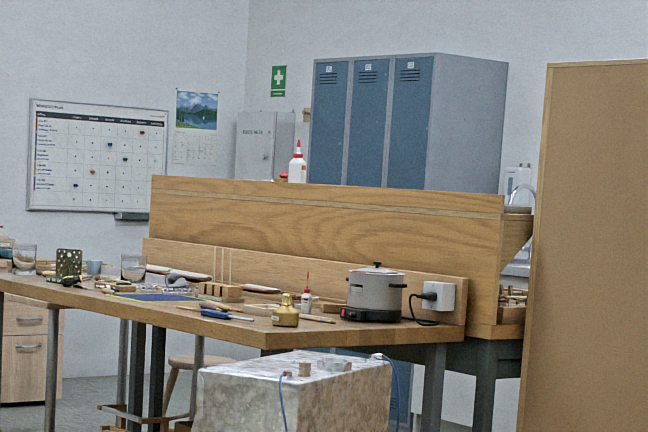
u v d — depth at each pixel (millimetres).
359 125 6690
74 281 4135
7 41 7262
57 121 7483
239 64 8207
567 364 3523
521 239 3610
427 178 6323
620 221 3372
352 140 6735
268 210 4340
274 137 7795
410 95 6394
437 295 3621
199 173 8142
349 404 2778
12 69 7302
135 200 7863
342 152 6800
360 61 6667
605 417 3431
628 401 3372
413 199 3806
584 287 3470
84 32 7535
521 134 6498
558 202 3528
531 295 3612
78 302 3941
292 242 4248
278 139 7813
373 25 7307
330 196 4093
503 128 6585
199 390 2685
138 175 7852
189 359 5602
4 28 7240
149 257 4842
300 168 4319
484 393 3642
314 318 3538
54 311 4814
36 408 6751
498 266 3570
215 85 8122
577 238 3482
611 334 3407
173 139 7991
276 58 7992
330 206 4094
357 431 2830
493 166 6579
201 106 8081
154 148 7892
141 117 7808
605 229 3410
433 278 3698
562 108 3506
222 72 8139
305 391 2593
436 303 3623
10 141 7356
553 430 3569
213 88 8116
